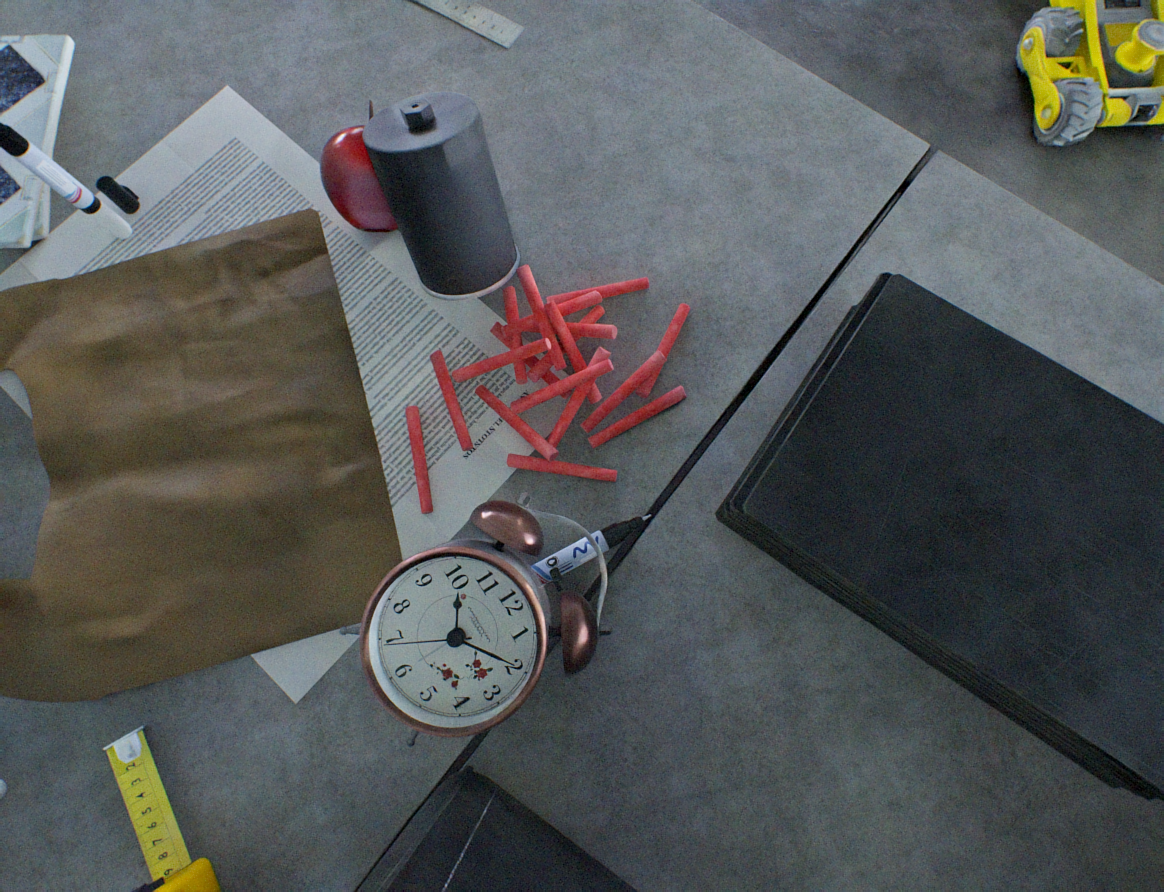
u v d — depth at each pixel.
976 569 0.395
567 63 0.565
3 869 0.422
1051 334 0.496
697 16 0.574
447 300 0.512
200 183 0.542
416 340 0.505
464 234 0.435
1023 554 0.396
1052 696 0.376
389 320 0.509
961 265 0.511
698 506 0.470
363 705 0.442
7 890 0.419
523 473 0.478
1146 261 1.379
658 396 0.490
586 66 0.563
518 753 0.432
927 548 0.398
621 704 0.438
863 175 0.532
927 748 0.428
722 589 0.455
